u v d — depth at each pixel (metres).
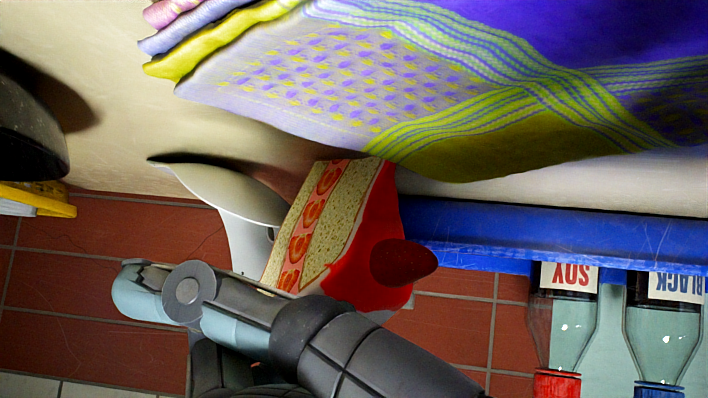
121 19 0.231
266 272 0.373
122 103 0.334
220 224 0.663
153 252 0.669
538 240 0.441
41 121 0.285
